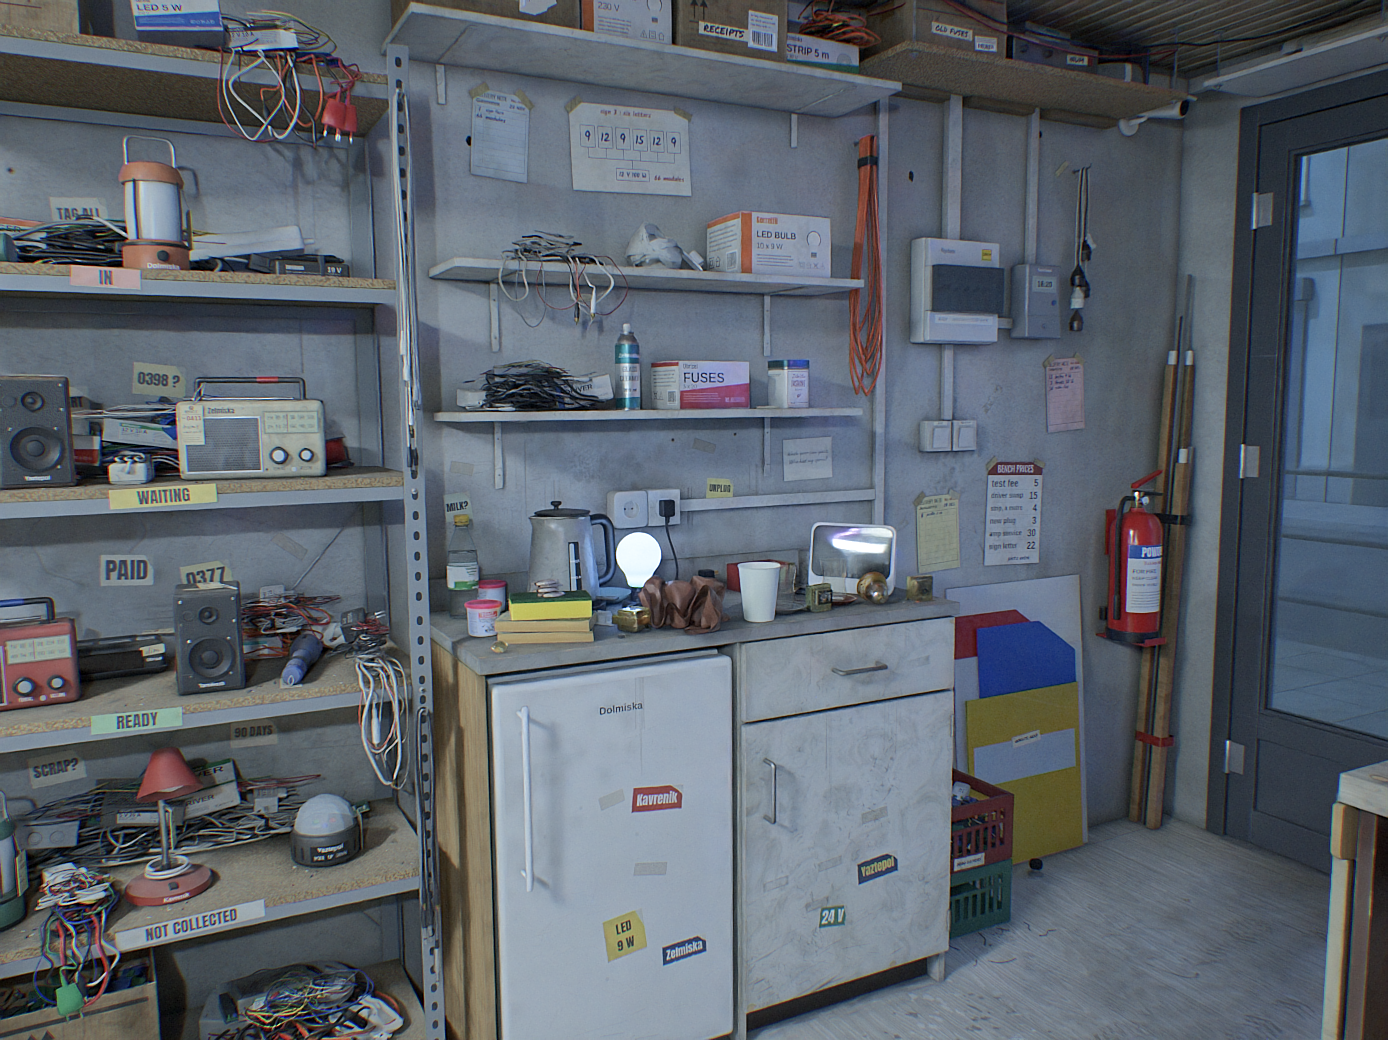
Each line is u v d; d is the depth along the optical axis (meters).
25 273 1.581
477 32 2.026
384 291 1.821
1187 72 3.223
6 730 1.627
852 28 2.402
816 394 2.722
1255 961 2.545
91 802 1.954
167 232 1.740
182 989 2.154
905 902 2.370
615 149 2.404
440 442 2.288
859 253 2.663
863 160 2.653
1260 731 3.146
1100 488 3.230
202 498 1.720
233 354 2.083
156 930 1.752
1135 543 3.116
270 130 1.693
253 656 2.036
